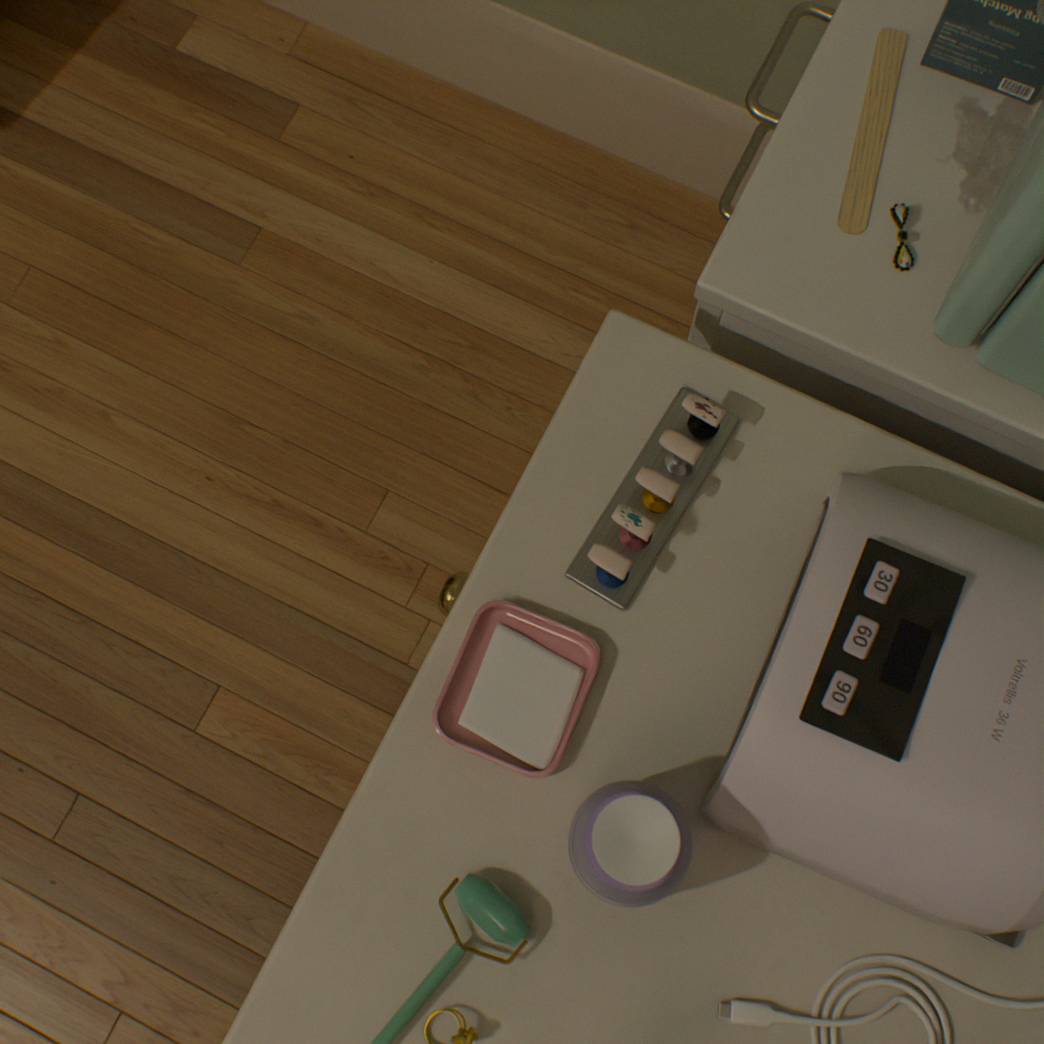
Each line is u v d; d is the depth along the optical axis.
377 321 1.618
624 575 0.727
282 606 1.521
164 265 1.641
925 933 0.702
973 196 0.820
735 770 0.660
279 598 1.524
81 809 1.461
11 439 1.581
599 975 0.698
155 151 1.685
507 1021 0.692
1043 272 0.672
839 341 0.795
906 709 0.642
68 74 1.717
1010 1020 0.690
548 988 0.696
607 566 0.728
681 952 0.701
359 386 1.595
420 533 1.543
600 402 0.786
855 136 0.833
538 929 0.705
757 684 0.733
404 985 0.698
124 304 1.627
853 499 0.689
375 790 0.725
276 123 1.695
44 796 1.466
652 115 1.559
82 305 1.628
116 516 1.553
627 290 1.625
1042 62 0.798
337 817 1.456
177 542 1.544
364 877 0.713
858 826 0.651
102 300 1.630
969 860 0.641
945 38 0.814
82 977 1.413
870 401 0.851
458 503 1.553
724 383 0.788
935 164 0.827
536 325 1.614
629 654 0.744
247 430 1.581
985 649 0.652
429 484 1.560
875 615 0.655
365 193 1.666
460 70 1.670
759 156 1.532
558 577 0.757
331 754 1.475
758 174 0.826
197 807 1.460
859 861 0.664
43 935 1.426
